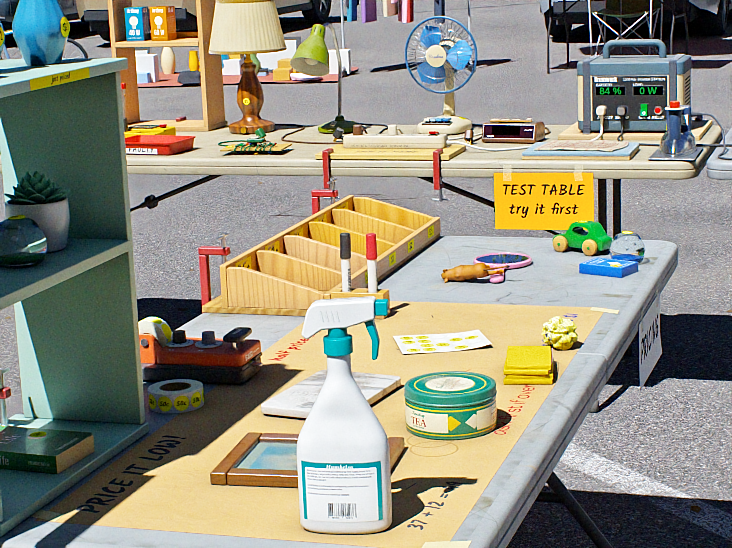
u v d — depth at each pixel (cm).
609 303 289.6
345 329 183.4
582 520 328.5
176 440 223.0
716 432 450.8
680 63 482.3
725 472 419.1
